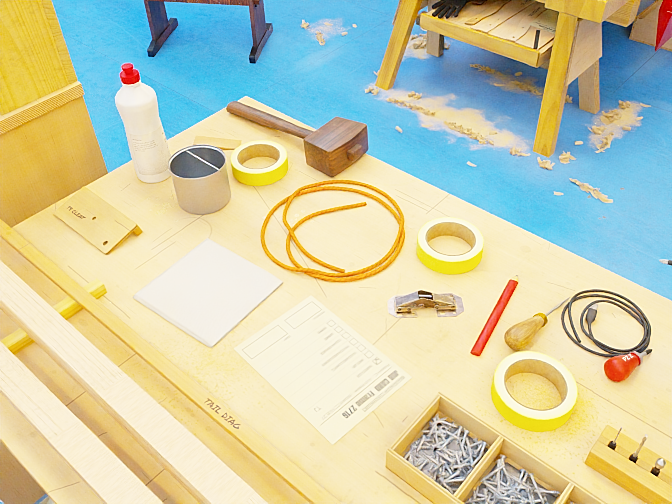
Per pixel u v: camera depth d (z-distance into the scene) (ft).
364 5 11.891
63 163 4.117
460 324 3.182
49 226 3.773
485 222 3.703
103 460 2.535
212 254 3.550
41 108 3.804
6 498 5.065
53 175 4.101
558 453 2.686
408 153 8.628
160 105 9.632
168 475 2.660
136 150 3.871
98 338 3.176
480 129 8.978
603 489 2.572
